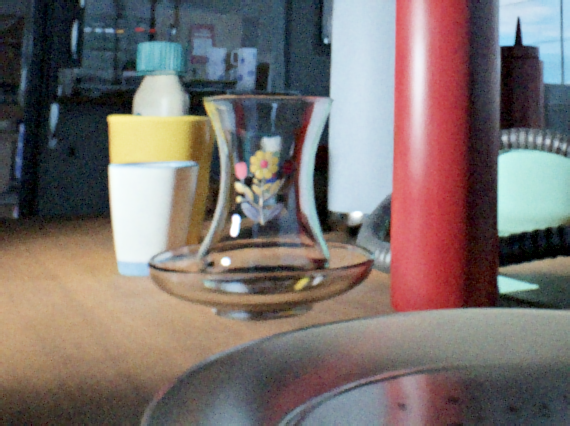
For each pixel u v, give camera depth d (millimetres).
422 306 388
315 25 4046
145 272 491
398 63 417
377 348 293
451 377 278
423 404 251
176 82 752
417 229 394
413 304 390
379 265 498
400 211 403
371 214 584
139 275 491
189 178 508
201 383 237
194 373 242
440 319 316
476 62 406
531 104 854
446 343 302
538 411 245
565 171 650
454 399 256
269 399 244
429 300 387
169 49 753
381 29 685
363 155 672
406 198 401
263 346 274
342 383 268
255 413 233
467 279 390
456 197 393
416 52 407
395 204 408
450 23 405
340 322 305
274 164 391
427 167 396
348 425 233
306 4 3987
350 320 307
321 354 281
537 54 872
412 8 412
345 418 238
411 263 394
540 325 314
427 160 397
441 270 388
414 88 405
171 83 748
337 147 685
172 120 567
